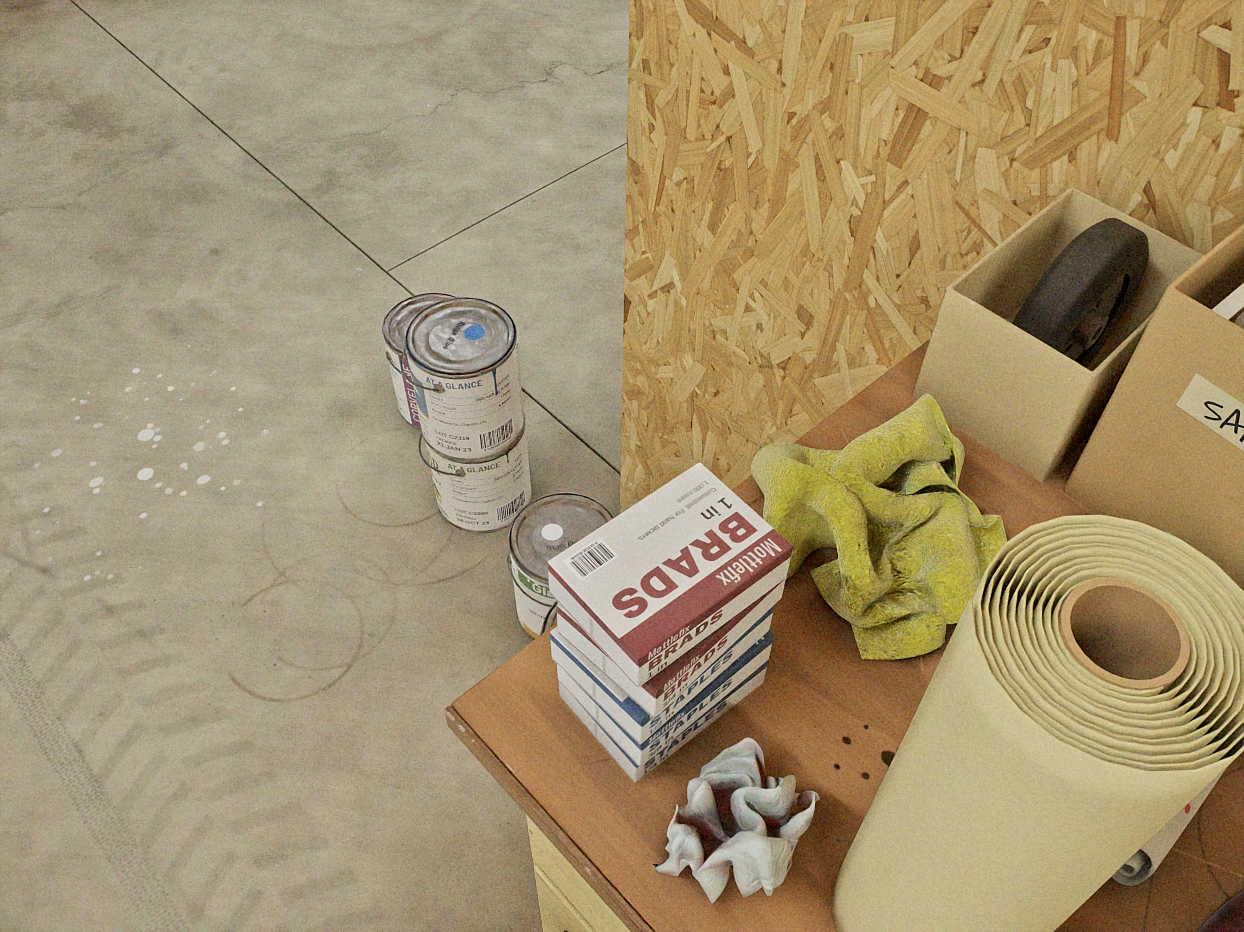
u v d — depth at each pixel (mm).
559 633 625
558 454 2009
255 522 1908
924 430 759
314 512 1923
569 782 669
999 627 381
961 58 896
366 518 1916
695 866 590
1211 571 401
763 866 554
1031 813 392
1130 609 399
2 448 2009
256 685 1712
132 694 1700
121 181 2509
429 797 1602
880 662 722
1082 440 833
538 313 2240
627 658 559
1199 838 647
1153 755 358
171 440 2023
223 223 2415
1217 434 682
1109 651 419
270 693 1704
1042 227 850
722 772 644
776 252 1203
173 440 2023
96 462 1989
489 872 1534
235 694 1702
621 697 602
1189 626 387
